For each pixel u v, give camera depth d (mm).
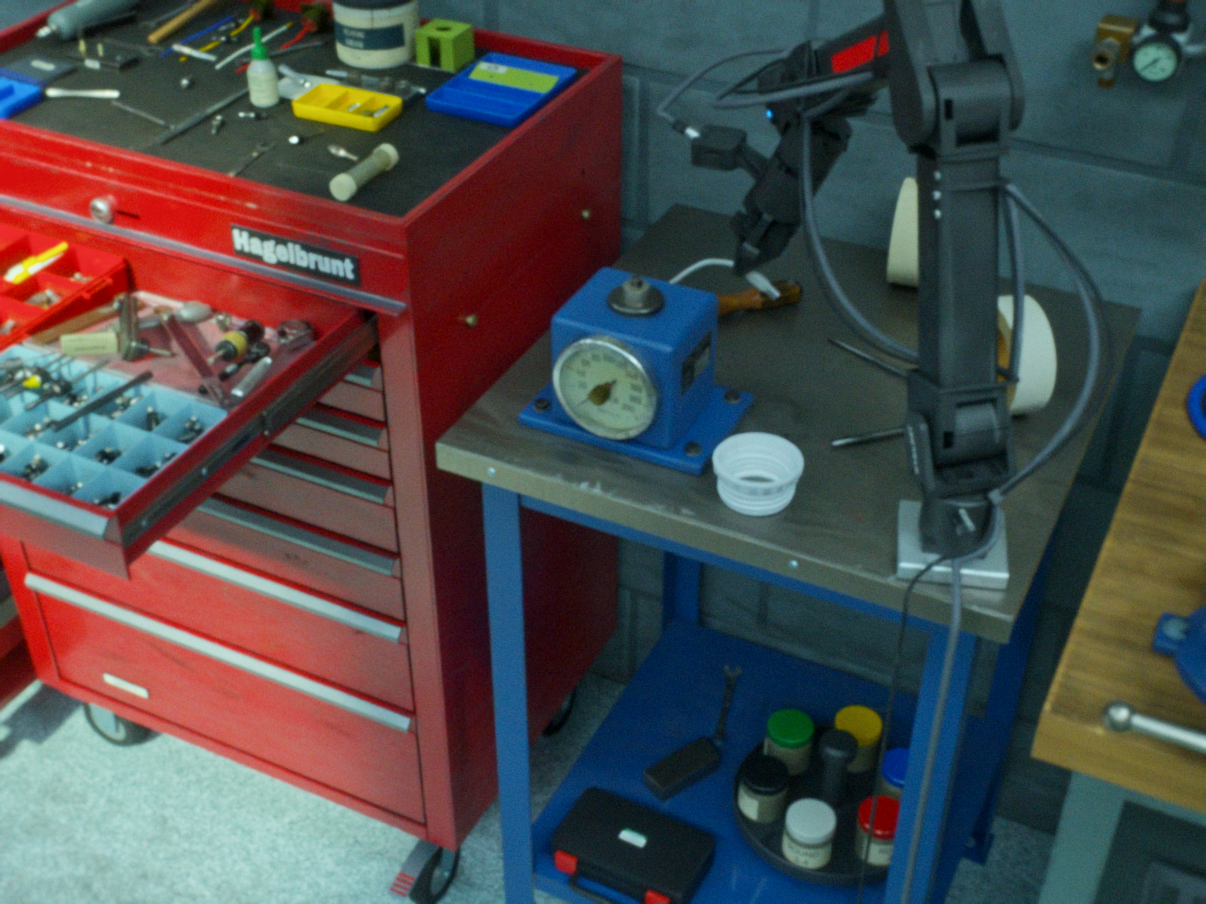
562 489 1426
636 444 1446
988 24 1188
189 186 1527
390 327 1507
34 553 2022
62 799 2213
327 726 1932
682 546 1444
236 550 1819
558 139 1672
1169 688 1137
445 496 1655
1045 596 1948
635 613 2303
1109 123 1591
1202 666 1134
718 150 1514
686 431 1463
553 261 1743
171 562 1893
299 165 1574
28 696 2377
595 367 1415
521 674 1645
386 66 1774
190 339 1493
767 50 1507
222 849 2141
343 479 1648
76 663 2125
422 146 1611
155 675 2049
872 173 1742
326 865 2120
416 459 1592
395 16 1745
